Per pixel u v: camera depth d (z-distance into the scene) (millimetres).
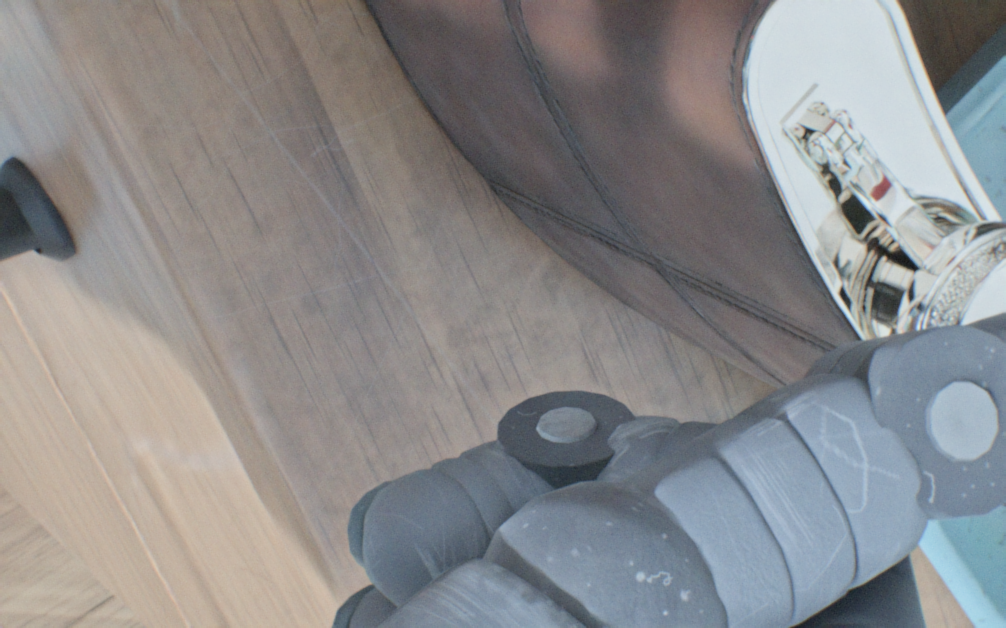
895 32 298
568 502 222
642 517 220
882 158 303
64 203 459
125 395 513
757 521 223
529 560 219
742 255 318
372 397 395
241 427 395
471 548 259
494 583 217
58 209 466
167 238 373
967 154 431
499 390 406
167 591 609
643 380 420
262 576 499
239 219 376
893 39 299
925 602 463
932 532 424
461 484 262
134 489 567
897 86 301
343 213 384
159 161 368
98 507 625
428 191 390
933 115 303
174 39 364
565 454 264
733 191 306
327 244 384
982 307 296
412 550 258
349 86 379
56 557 1307
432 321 397
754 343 349
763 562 223
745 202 306
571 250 386
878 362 232
